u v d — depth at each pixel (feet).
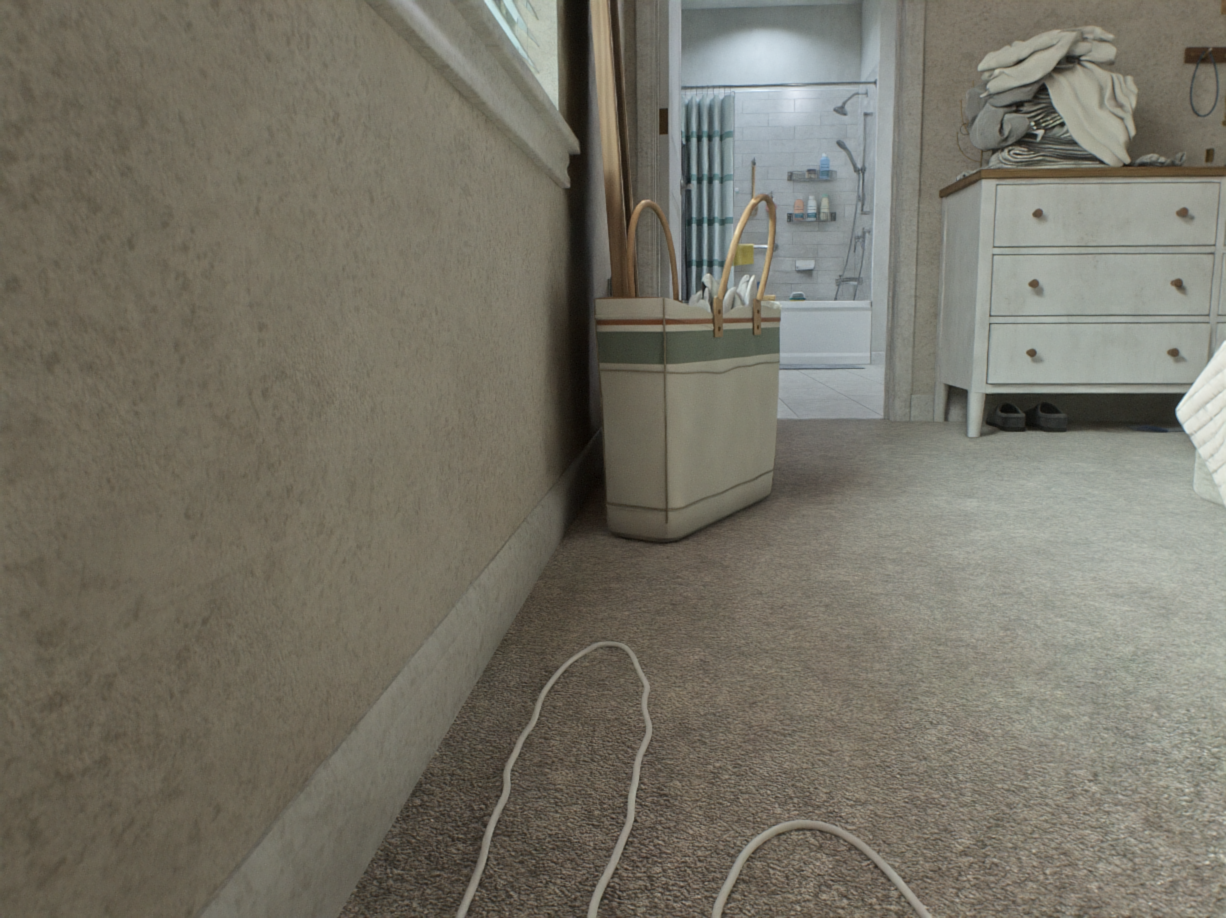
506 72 3.388
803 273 23.626
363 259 2.079
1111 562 4.324
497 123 3.402
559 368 5.123
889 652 3.216
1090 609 3.644
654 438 4.652
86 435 1.125
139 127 1.227
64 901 1.079
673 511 4.723
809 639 3.357
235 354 1.497
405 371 2.389
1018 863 1.962
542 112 4.067
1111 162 8.167
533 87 3.650
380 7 2.102
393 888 1.906
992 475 6.686
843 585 4.019
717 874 1.945
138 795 1.230
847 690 2.895
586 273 6.381
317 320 1.826
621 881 1.924
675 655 3.215
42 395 1.046
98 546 1.149
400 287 2.344
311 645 1.803
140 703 1.237
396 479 2.321
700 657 3.194
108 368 1.167
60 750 1.076
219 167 1.440
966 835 2.074
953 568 4.263
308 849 1.690
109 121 1.162
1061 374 8.471
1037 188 8.252
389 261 2.257
